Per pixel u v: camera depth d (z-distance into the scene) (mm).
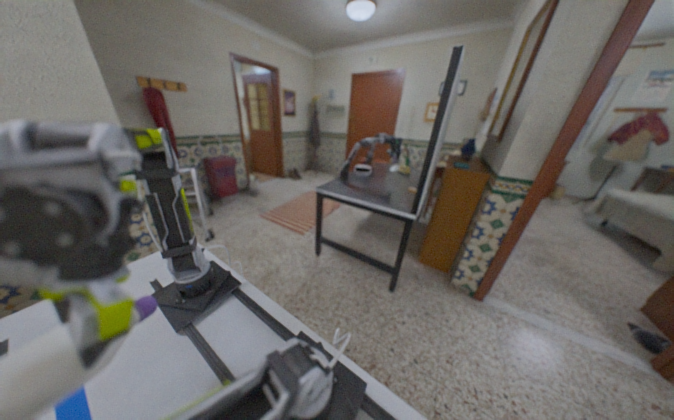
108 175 184
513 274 1737
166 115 2157
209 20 2345
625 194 2386
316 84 4145
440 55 2844
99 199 188
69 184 178
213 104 2625
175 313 503
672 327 1244
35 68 892
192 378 401
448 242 1620
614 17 791
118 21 1768
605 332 1271
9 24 818
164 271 667
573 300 1499
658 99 2868
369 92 3582
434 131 987
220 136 2815
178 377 401
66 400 363
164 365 419
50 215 150
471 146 1858
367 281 1594
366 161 2326
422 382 987
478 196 1397
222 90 2676
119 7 1752
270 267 1697
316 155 4486
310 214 2645
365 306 1378
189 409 198
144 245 1422
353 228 2364
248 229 2250
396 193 1540
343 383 383
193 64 2324
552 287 1613
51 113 957
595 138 3313
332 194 1499
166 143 398
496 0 2031
